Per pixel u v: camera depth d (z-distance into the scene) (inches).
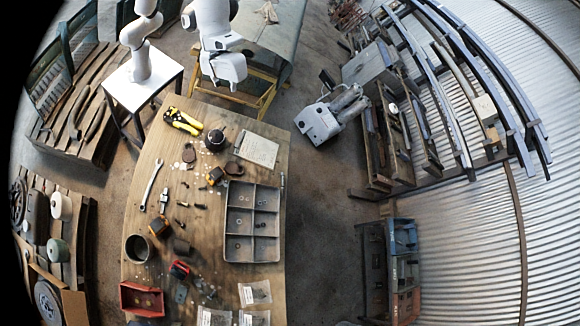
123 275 12.72
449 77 87.40
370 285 80.41
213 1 9.13
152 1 9.56
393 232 75.21
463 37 61.42
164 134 22.54
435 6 69.76
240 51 61.36
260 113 61.41
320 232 78.99
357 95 81.85
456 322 59.58
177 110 24.14
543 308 30.70
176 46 50.67
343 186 96.32
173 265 15.82
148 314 12.33
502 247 55.19
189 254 21.44
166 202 20.87
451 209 77.97
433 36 92.80
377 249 90.96
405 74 81.23
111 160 30.46
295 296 62.29
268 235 31.10
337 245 82.86
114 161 31.32
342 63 138.85
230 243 26.29
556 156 40.42
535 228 45.21
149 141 20.44
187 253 20.22
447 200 80.70
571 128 33.19
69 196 12.85
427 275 78.61
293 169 79.18
